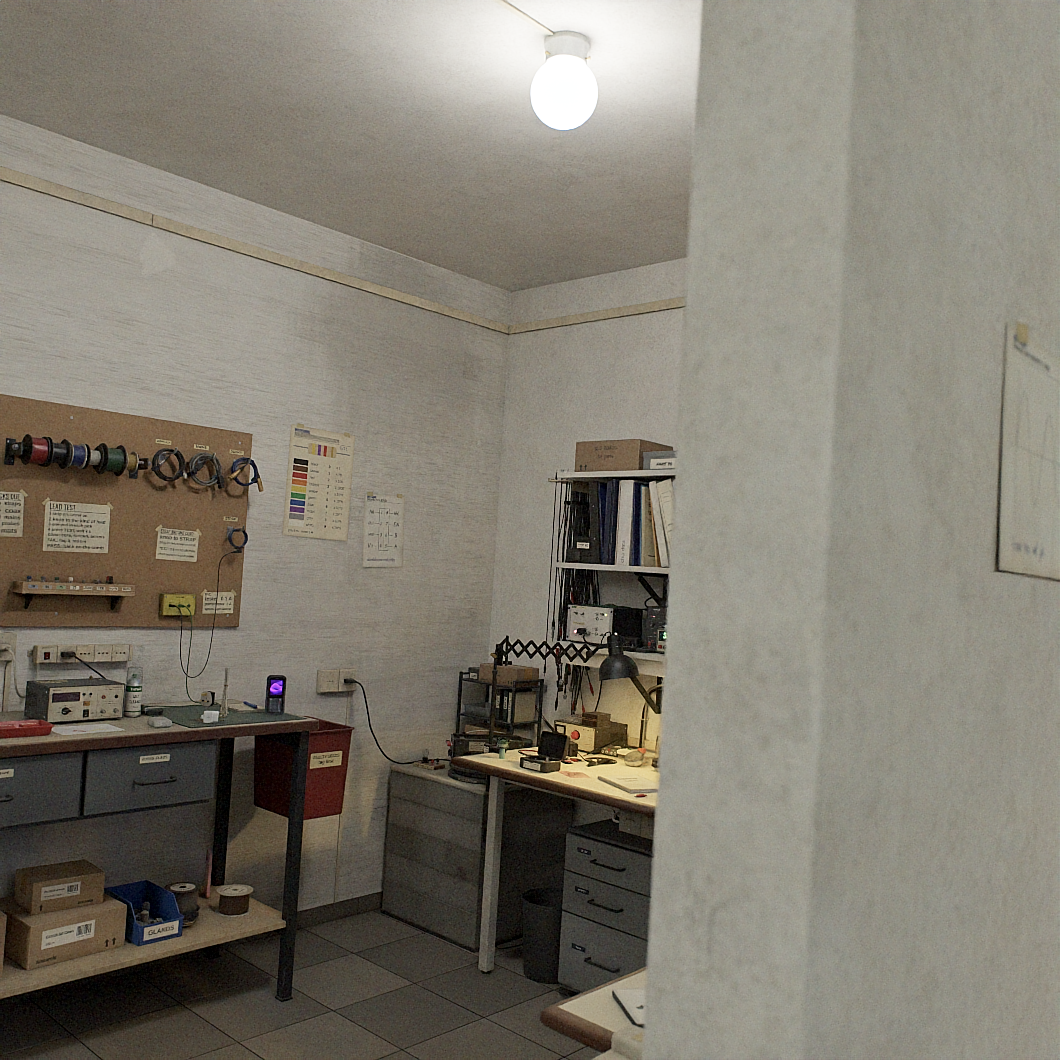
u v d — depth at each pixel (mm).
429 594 4354
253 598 3728
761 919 648
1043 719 961
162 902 3181
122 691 3080
